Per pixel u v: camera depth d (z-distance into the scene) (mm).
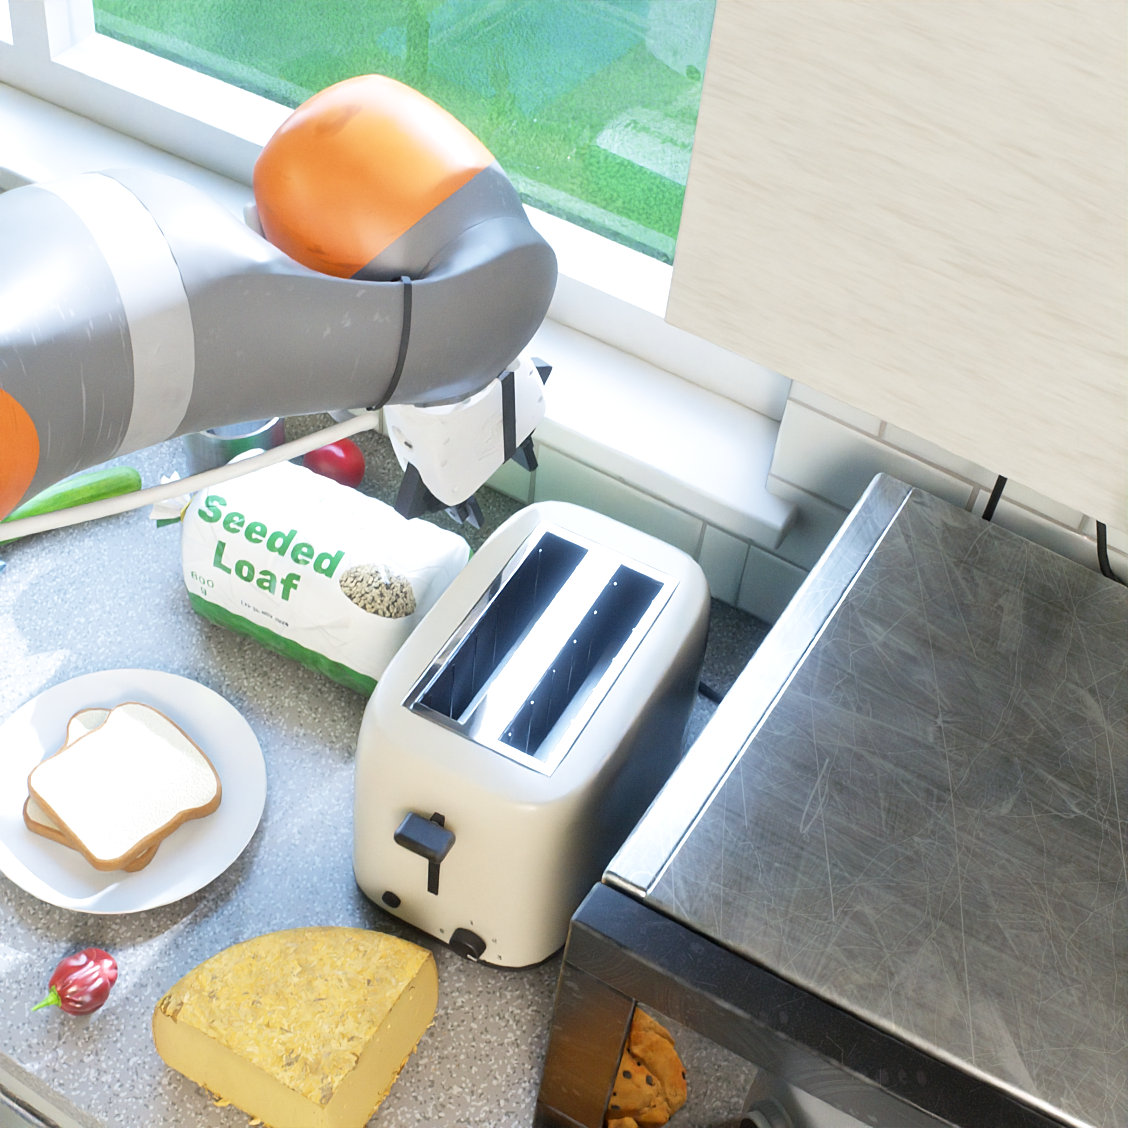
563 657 1062
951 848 855
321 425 1436
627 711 1022
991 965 809
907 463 1142
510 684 1026
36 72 1481
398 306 795
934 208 616
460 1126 1025
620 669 1042
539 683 1034
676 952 803
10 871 1094
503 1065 1057
